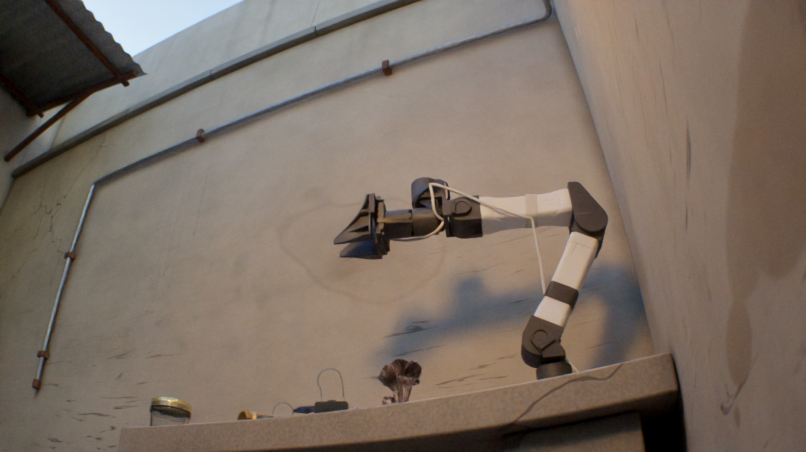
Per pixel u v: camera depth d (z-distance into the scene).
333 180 1.783
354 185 1.736
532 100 1.654
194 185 2.061
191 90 2.472
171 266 1.869
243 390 1.485
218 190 1.985
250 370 1.512
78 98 2.762
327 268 1.603
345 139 1.865
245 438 0.898
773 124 0.176
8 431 1.775
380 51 2.061
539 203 1.142
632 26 0.421
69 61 2.628
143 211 2.112
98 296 1.953
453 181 1.601
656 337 0.989
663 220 0.559
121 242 2.067
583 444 0.740
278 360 1.496
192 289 1.768
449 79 1.836
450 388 1.279
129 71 2.630
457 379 1.285
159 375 1.628
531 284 1.344
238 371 1.526
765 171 0.198
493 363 1.273
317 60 2.187
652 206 0.630
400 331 1.409
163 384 1.602
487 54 1.836
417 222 1.155
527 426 0.770
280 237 1.738
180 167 2.165
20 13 2.343
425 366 1.332
